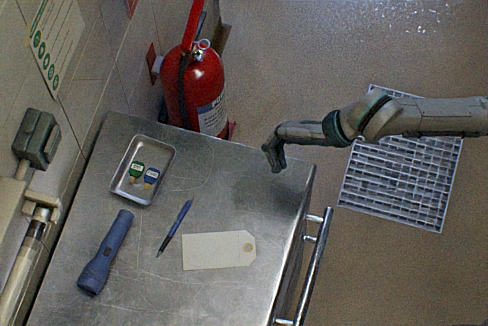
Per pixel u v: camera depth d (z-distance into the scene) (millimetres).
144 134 1924
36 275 1839
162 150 1906
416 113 1627
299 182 1880
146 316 1787
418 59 2964
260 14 3032
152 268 1821
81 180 1965
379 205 2939
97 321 1785
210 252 1828
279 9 3038
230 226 1849
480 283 2700
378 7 3034
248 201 1867
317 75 2949
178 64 2195
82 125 1872
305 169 1890
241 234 1841
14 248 1676
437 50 2974
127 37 2015
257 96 2927
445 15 3019
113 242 1809
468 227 2761
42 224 1510
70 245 1841
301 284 2708
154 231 1848
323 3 3043
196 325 1779
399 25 3009
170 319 1784
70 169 1871
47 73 1597
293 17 3026
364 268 2722
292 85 2938
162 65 2227
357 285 2704
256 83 2943
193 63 2180
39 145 1529
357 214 2781
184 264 1821
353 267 2723
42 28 1525
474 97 1717
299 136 1665
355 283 2706
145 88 2280
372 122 1586
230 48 2989
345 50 2980
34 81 1557
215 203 1867
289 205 1863
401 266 2722
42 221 1511
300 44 2990
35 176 1684
